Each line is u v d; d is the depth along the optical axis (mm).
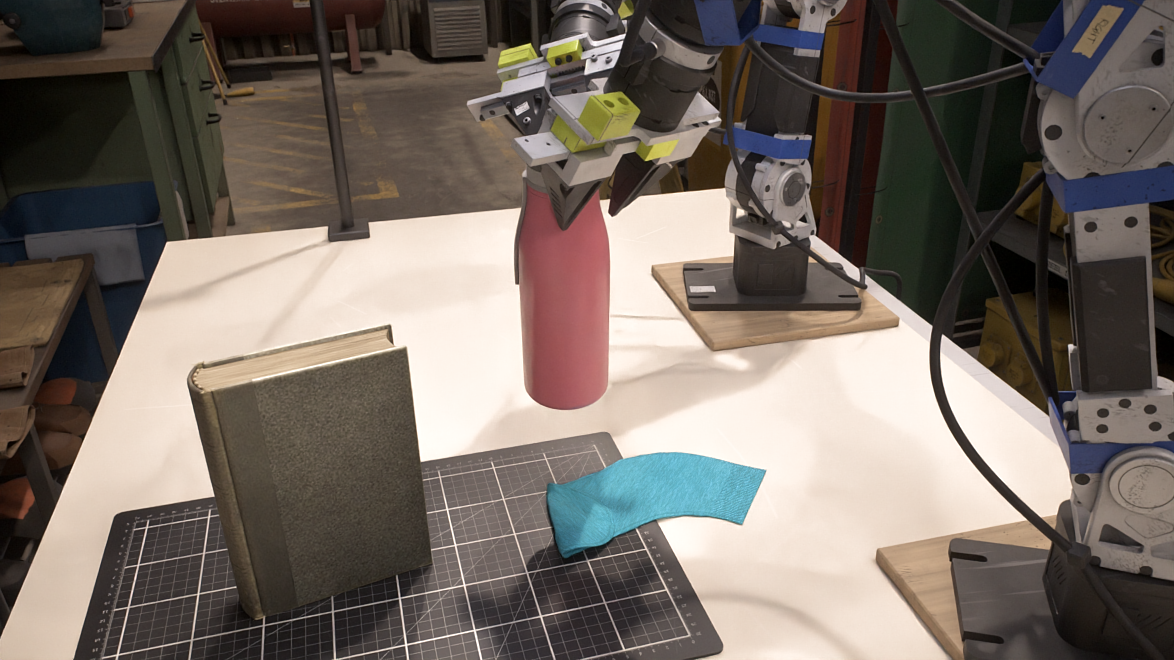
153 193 2821
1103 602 609
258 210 3950
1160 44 487
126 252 2469
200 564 764
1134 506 590
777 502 830
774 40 1055
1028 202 2055
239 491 657
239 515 665
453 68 6534
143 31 2550
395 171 4414
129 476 879
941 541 761
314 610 715
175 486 864
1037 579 706
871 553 768
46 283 2143
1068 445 597
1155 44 488
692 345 1097
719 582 740
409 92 5888
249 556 682
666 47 582
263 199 4076
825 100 3128
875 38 1991
